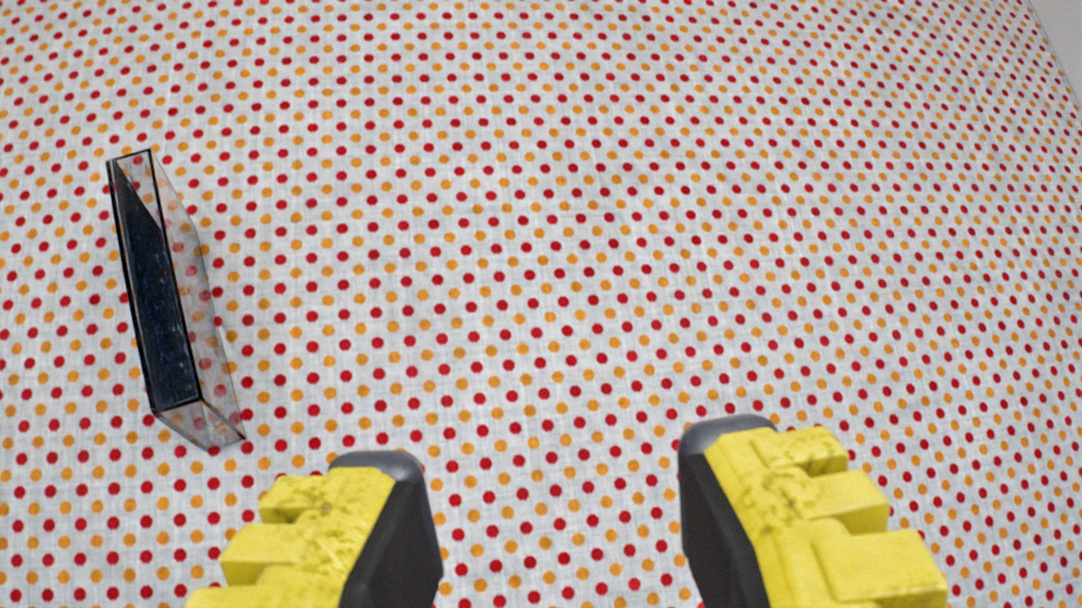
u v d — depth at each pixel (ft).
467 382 1.671
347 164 1.823
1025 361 1.909
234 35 1.917
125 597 1.402
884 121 2.132
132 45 1.864
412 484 0.325
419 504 0.330
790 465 0.294
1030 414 1.852
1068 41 2.331
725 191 1.953
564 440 1.655
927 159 2.106
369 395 1.629
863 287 1.911
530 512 1.588
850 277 1.916
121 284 1.633
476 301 1.743
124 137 1.765
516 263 1.792
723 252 1.885
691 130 2.008
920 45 2.282
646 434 1.687
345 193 1.794
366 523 0.298
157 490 1.488
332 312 1.684
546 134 1.936
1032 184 2.146
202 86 1.847
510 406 1.666
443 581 1.512
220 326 1.634
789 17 2.227
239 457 1.540
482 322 1.727
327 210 1.772
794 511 0.267
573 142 1.939
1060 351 1.939
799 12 2.243
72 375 1.543
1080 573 1.709
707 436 0.322
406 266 1.749
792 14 2.234
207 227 1.713
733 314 1.826
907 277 1.944
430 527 0.344
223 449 1.540
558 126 1.950
